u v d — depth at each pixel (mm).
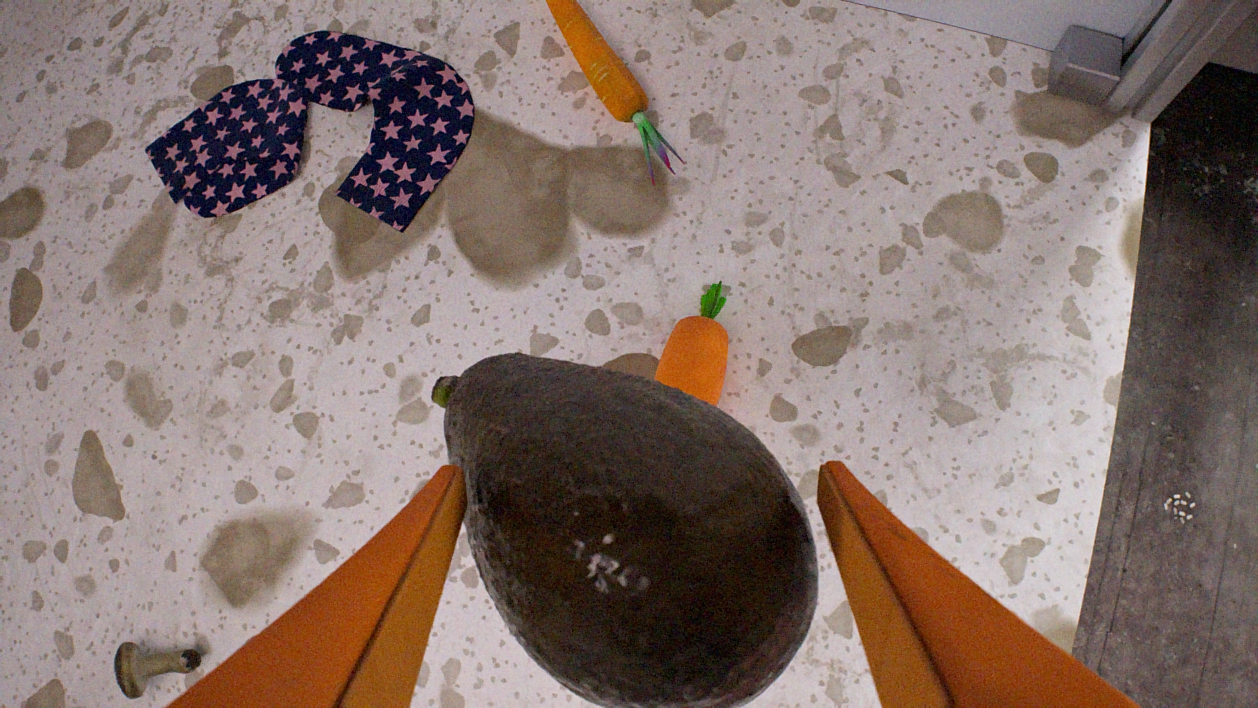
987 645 96
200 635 488
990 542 462
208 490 513
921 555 118
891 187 526
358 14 604
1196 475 1250
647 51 570
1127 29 495
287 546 499
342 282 543
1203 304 1323
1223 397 1278
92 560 507
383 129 566
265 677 91
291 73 592
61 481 525
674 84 560
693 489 138
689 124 551
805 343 503
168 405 532
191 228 567
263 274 551
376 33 597
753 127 546
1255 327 1304
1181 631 1188
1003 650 95
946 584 110
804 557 145
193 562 501
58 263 572
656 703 138
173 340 544
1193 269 1341
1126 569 1222
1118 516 1247
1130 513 1246
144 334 548
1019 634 97
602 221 537
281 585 492
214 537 504
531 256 535
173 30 621
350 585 112
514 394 168
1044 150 523
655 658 133
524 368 177
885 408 488
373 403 518
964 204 518
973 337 495
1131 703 84
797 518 148
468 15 593
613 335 516
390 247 547
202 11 623
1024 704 85
